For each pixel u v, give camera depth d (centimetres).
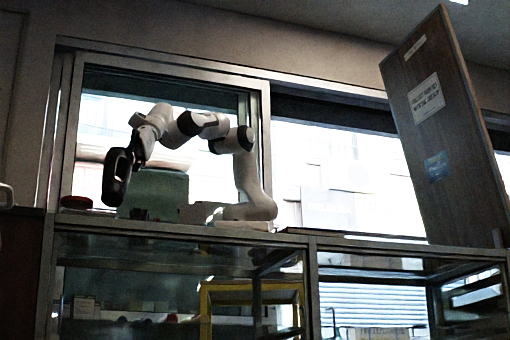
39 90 336.2
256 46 398.7
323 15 408.6
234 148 261.1
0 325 142.5
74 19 359.9
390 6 400.1
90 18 363.8
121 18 371.3
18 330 143.5
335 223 894.8
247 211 262.7
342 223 898.9
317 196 900.8
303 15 408.3
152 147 217.4
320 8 401.4
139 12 377.3
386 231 920.5
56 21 355.2
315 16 409.5
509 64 468.5
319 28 422.5
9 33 342.1
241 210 264.1
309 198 894.9
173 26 382.2
